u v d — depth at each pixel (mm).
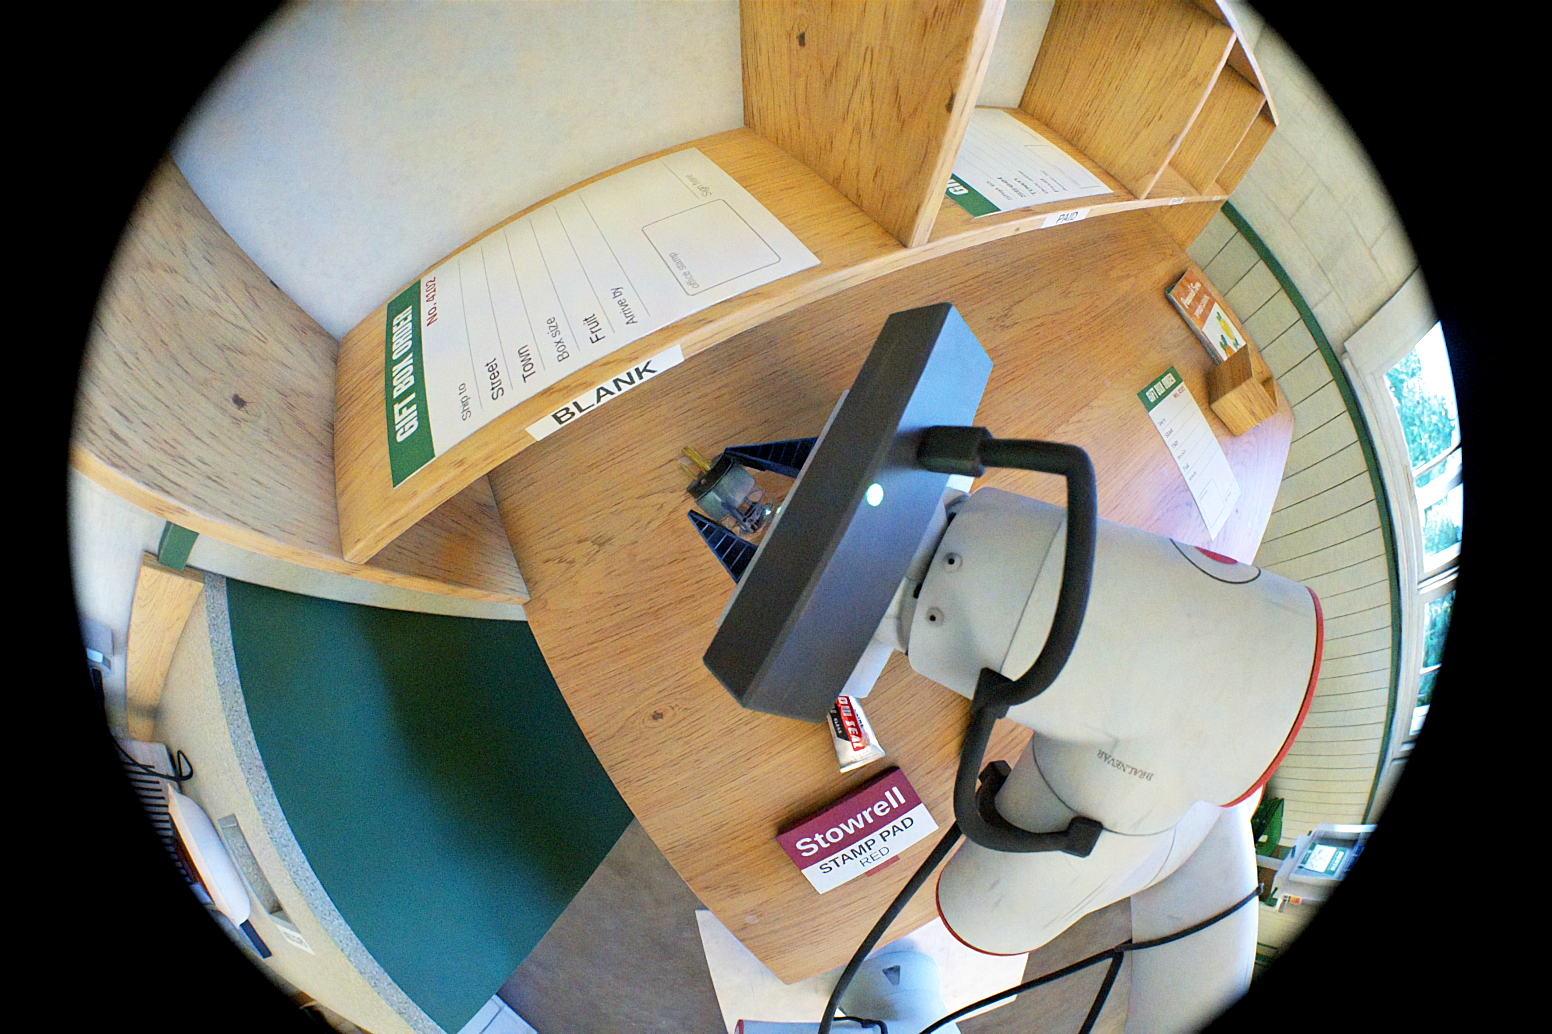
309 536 117
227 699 137
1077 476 72
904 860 259
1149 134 165
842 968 311
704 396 379
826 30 111
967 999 263
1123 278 452
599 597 328
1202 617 70
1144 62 109
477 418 152
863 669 174
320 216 105
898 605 143
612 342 161
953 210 191
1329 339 312
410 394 157
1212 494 349
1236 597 66
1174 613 76
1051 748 105
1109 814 75
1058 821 89
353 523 140
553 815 573
